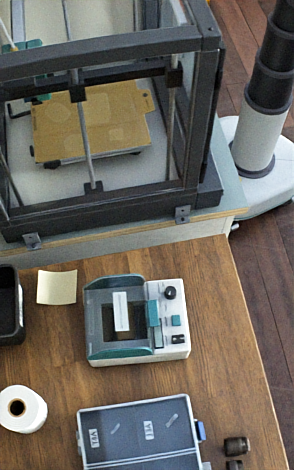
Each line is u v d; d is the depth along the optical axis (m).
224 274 0.894
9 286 0.876
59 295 0.876
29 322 0.855
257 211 1.765
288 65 1.290
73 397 0.797
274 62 1.289
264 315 1.787
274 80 1.334
